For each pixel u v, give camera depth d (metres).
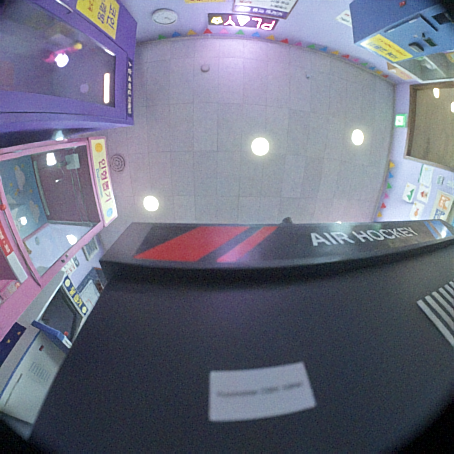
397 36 0.436
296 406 0.114
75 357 0.144
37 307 0.834
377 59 1.221
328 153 2.127
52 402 0.076
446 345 0.096
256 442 0.082
